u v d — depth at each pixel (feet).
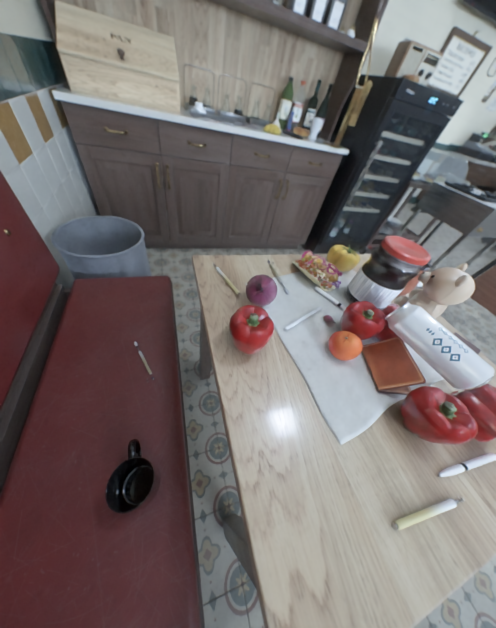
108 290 2.526
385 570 0.799
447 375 1.200
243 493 0.872
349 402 1.228
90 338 2.077
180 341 4.043
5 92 2.293
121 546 1.246
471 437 0.978
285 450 1.006
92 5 3.521
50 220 2.906
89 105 3.398
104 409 1.696
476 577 2.598
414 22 4.791
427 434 1.049
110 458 1.502
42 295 2.011
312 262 2.001
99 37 3.296
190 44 4.110
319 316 1.677
